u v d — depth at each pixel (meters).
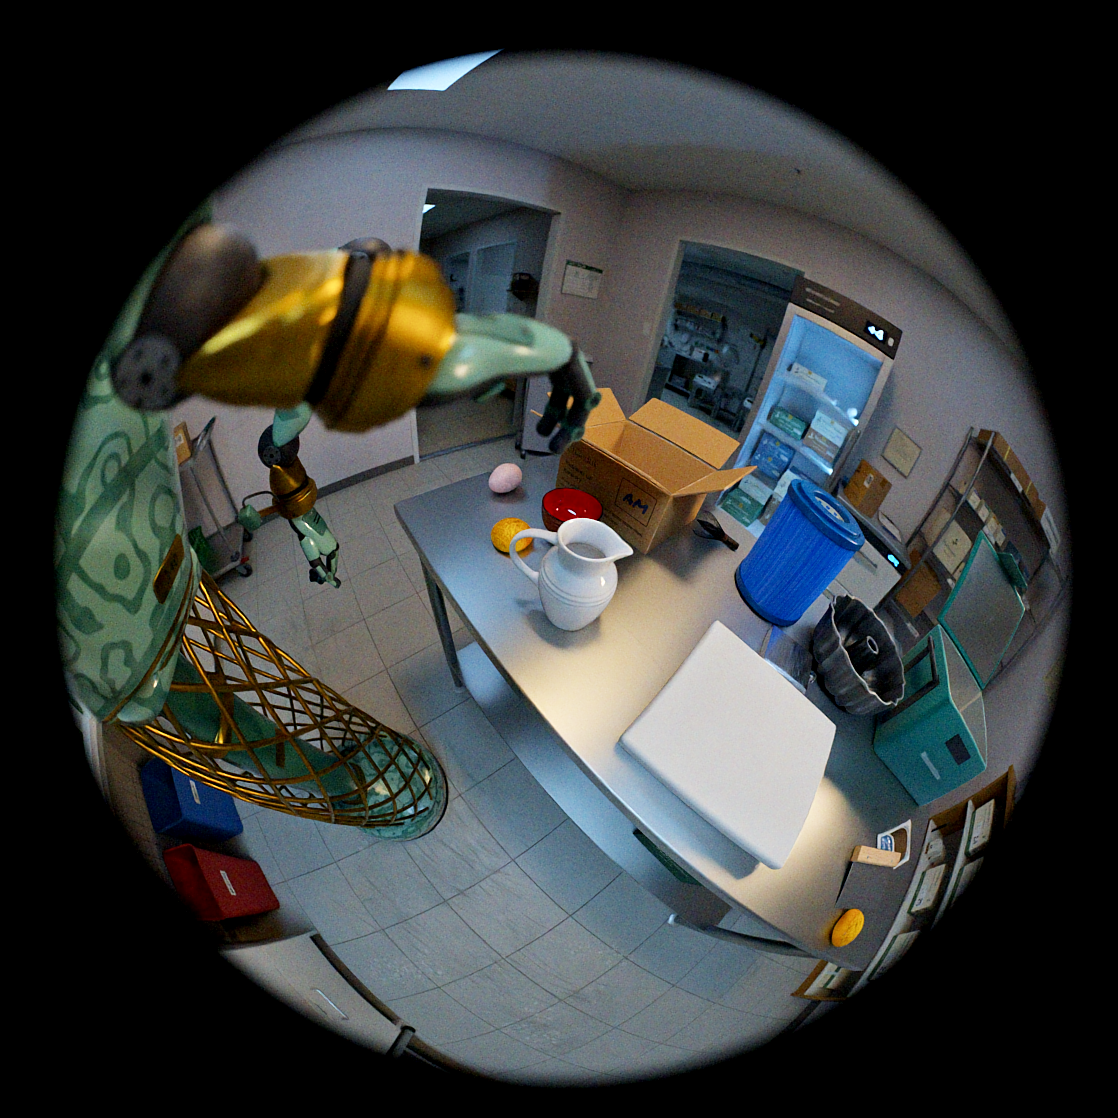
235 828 0.426
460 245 3.180
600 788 0.324
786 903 0.177
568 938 0.565
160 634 0.095
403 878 0.629
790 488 0.442
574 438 0.192
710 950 0.482
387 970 0.303
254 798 0.231
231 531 1.277
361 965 0.275
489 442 2.665
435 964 0.394
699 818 0.286
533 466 0.760
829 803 0.281
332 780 0.534
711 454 0.638
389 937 0.430
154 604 0.088
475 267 3.220
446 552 0.520
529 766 0.840
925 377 0.735
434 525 0.561
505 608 0.463
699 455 0.643
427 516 0.575
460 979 0.365
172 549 0.110
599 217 1.551
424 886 0.629
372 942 0.385
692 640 0.475
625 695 0.397
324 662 1.111
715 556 0.635
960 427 0.641
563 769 0.849
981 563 0.235
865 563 1.203
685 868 0.253
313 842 0.597
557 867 0.770
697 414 4.779
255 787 0.629
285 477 0.257
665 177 1.003
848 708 0.376
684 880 0.579
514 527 0.534
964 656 0.263
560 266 1.798
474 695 0.969
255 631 0.278
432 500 0.611
